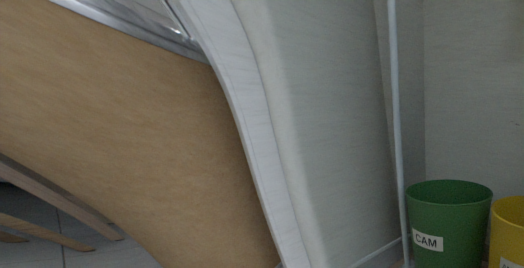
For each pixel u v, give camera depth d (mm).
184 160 479
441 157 800
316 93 450
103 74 395
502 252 497
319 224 576
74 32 379
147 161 447
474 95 642
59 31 375
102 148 422
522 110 597
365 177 649
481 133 689
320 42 411
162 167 461
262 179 500
